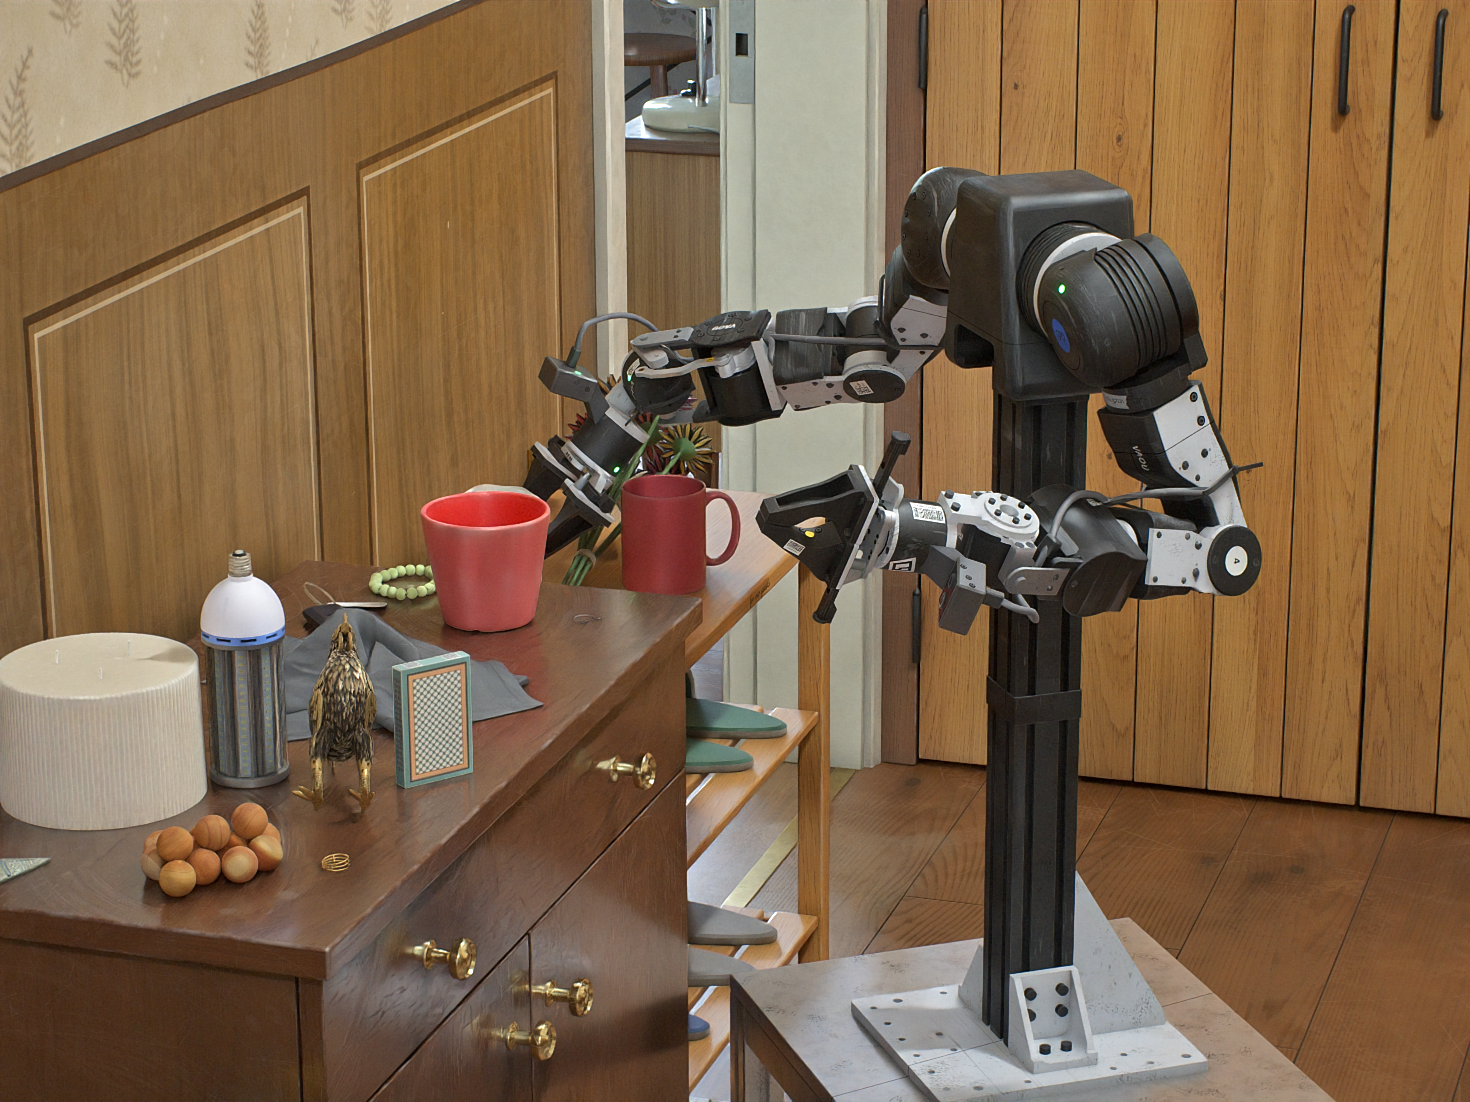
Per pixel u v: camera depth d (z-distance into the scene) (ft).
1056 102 15.883
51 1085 8.205
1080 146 15.907
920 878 15.703
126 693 8.428
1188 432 9.394
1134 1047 10.375
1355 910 15.345
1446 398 15.725
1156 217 15.893
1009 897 10.247
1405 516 15.933
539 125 12.182
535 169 12.182
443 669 8.721
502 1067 9.048
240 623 8.618
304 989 7.926
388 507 11.224
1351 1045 14.072
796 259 16.329
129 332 9.456
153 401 9.623
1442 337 15.653
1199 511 9.503
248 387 10.179
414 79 11.121
